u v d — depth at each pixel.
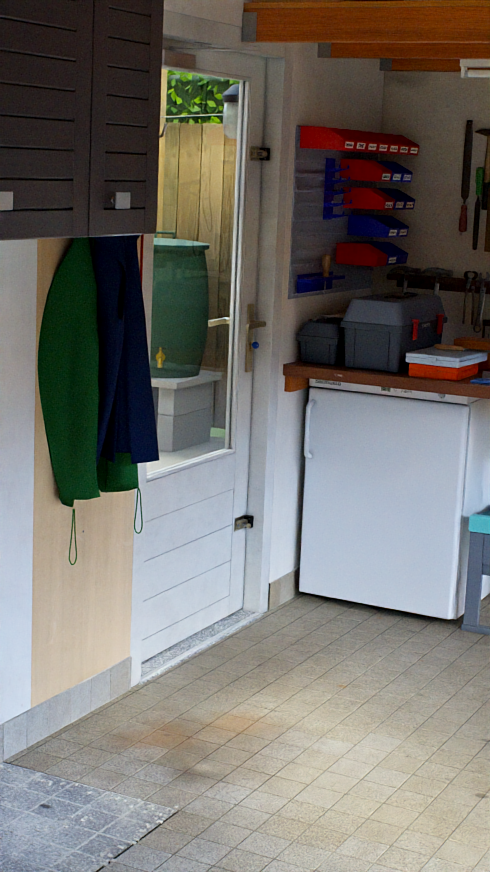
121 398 3.774
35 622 3.847
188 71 4.345
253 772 3.783
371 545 5.141
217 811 3.544
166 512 4.556
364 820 3.530
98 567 4.100
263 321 4.879
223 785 3.695
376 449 5.077
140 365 3.770
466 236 5.460
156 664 4.537
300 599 5.322
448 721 4.194
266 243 4.880
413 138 5.499
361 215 5.416
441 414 4.946
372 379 4.880
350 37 4.303
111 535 4.142
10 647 3.757
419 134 5.486
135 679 4.370
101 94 3.178
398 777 3.790
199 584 4.821
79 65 3.089
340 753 3.930
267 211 4.860
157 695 4.301
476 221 5.414
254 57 4.704
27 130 2.954
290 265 4.969
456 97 5.398
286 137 4.832
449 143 5.437
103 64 3.170
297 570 5.345
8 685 3.770
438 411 4.949
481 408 5.055
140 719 4.109
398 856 3.349
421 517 5.036
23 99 2.929
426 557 5.050
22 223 2.979
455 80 5.390
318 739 4.024
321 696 4.351
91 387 3.729
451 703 4.339
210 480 4.798
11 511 3.687
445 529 5.001
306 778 3.759
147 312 4.167
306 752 3.928
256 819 3.509
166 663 4.545
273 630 4.953
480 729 4.143
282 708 4.240
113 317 3.678
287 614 5.137
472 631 5.021
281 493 5.149
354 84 5.278
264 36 4.431
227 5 4.361
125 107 3.272
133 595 4.297
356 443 5.109
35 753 3.841
